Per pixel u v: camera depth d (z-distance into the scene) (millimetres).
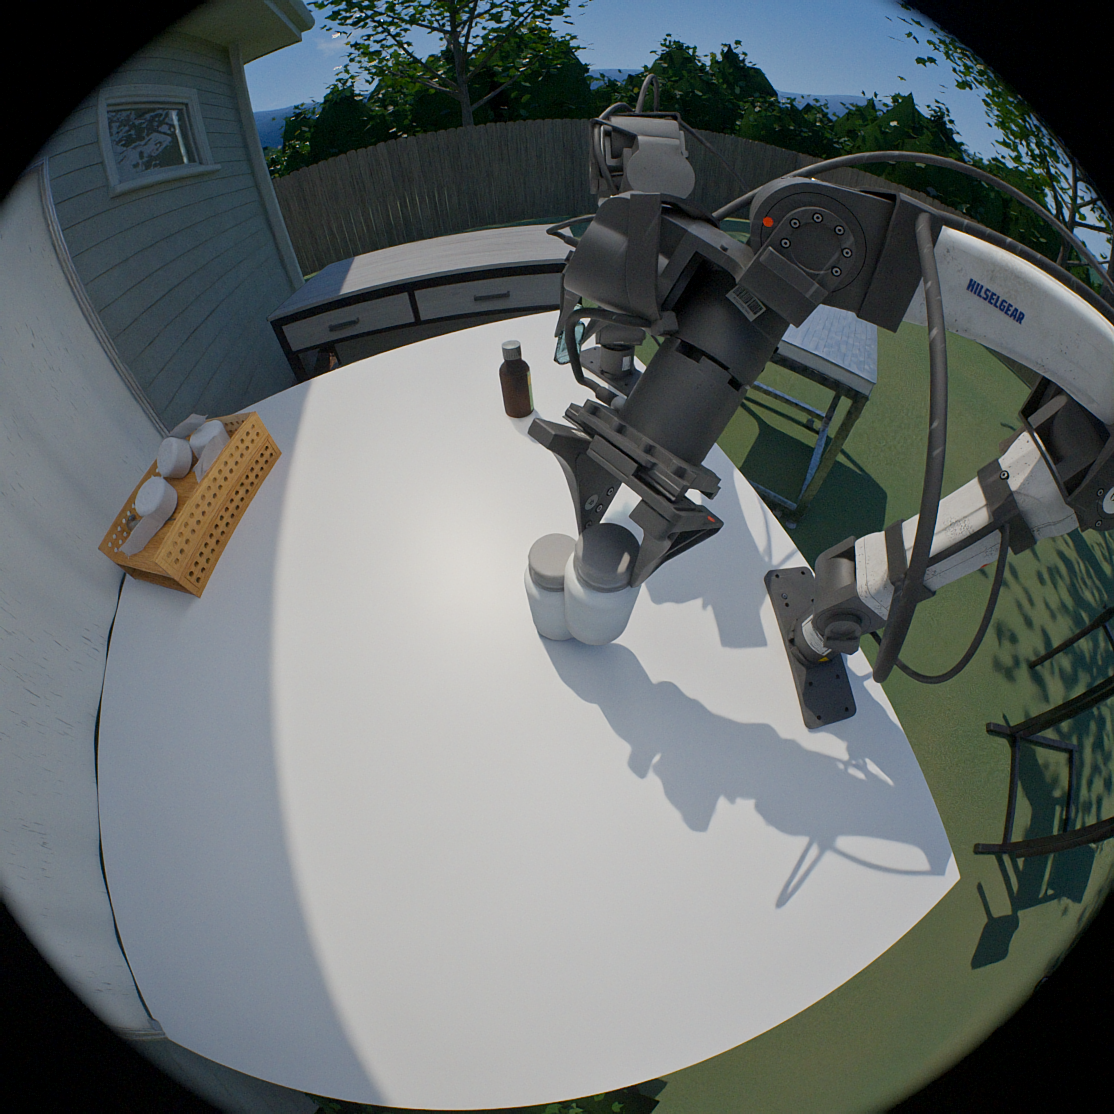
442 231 4956
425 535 531
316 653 440
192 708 390
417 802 346
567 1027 204
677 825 324
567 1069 169
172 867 260
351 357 1749
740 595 459
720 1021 190
